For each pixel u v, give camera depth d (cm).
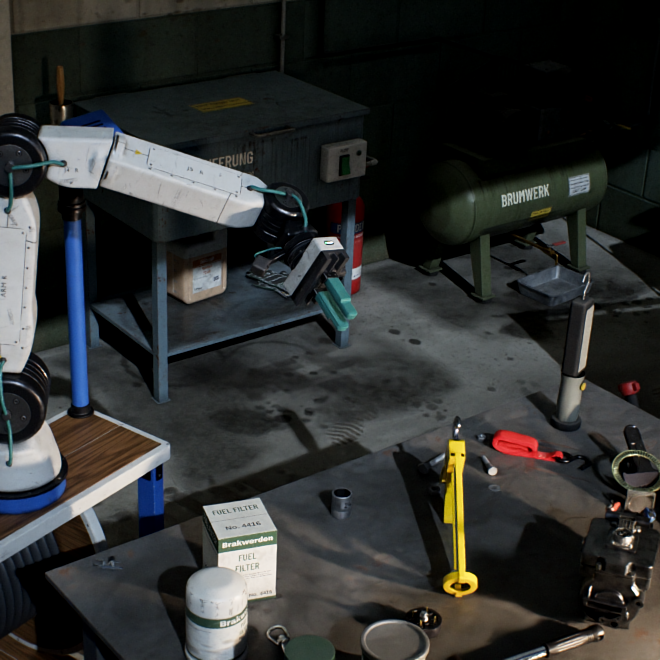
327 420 425.1
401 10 500.6
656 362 473.4
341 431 419.4
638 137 557.0
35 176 202.0
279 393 440.1
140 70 440.8
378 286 521.9
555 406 267.7
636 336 492.0
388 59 506.1
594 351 479.1
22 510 224.9
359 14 488.9
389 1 495.3
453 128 541.9
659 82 541.1
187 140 395.0
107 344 466.3
